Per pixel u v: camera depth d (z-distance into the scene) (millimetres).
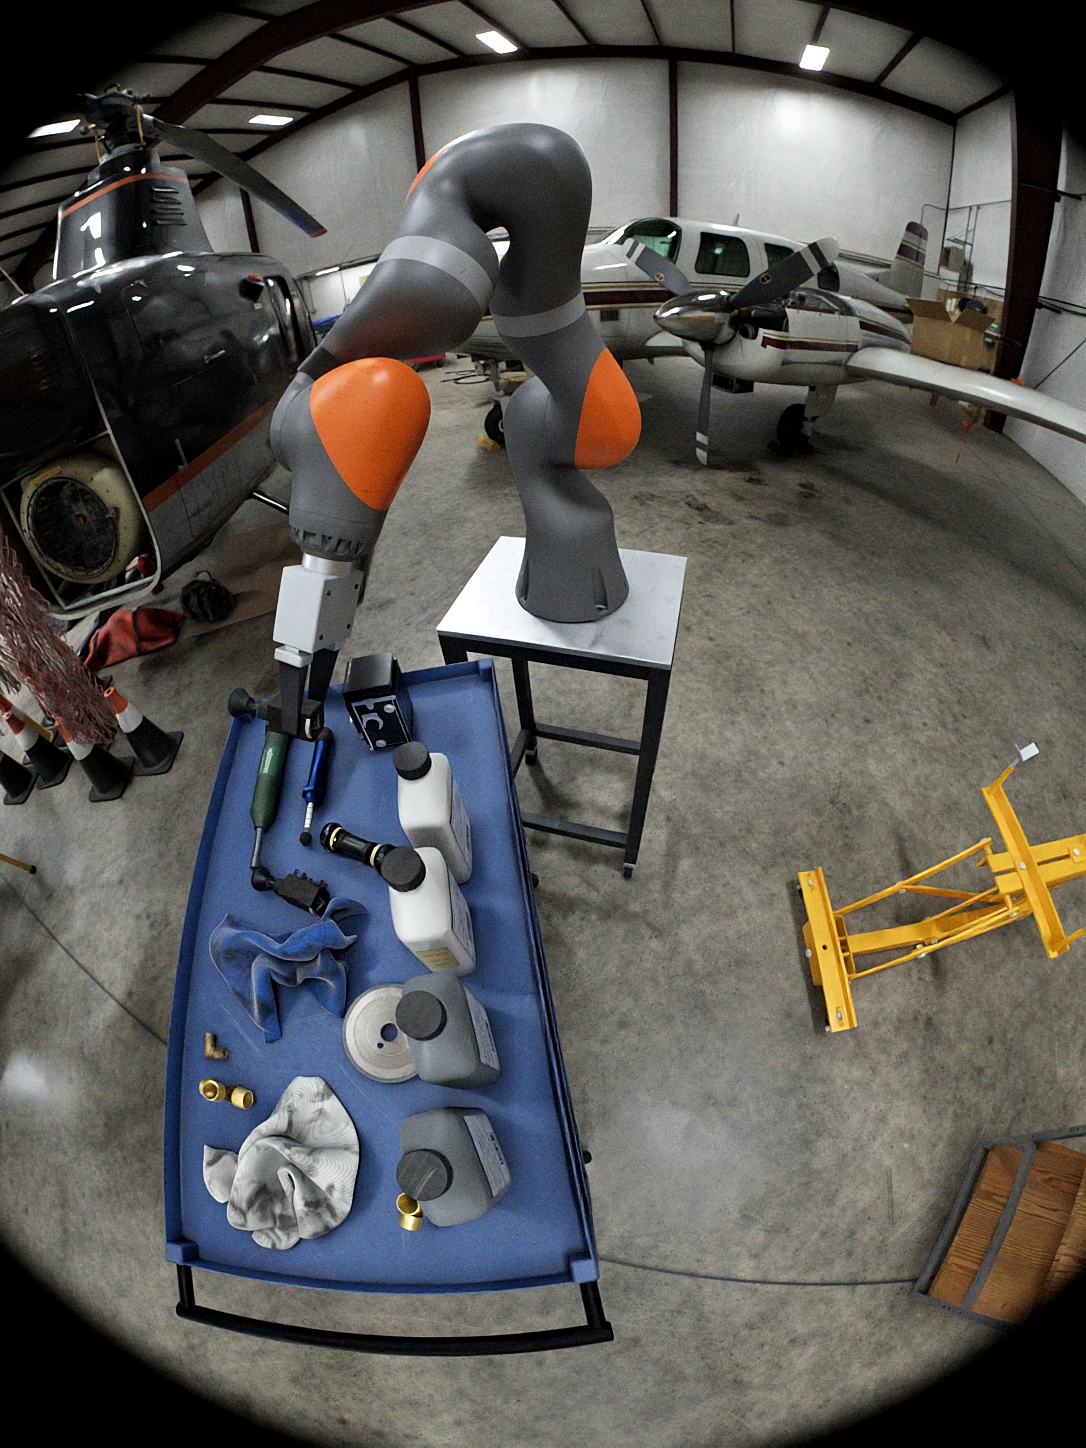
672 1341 642
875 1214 791
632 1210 909
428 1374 579
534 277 515
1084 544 3196
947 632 2308
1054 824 1492
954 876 1432
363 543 488
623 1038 1229
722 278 3480
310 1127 447
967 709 1938
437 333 446
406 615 2537
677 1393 527
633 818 1305
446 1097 488
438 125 7543
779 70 4938
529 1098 488
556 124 7226
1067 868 931
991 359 5704
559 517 878
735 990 1293
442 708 903
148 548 2007
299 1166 387
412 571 2823
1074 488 4127
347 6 2942
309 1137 439
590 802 1757
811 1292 678
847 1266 707
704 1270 775
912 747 1822
